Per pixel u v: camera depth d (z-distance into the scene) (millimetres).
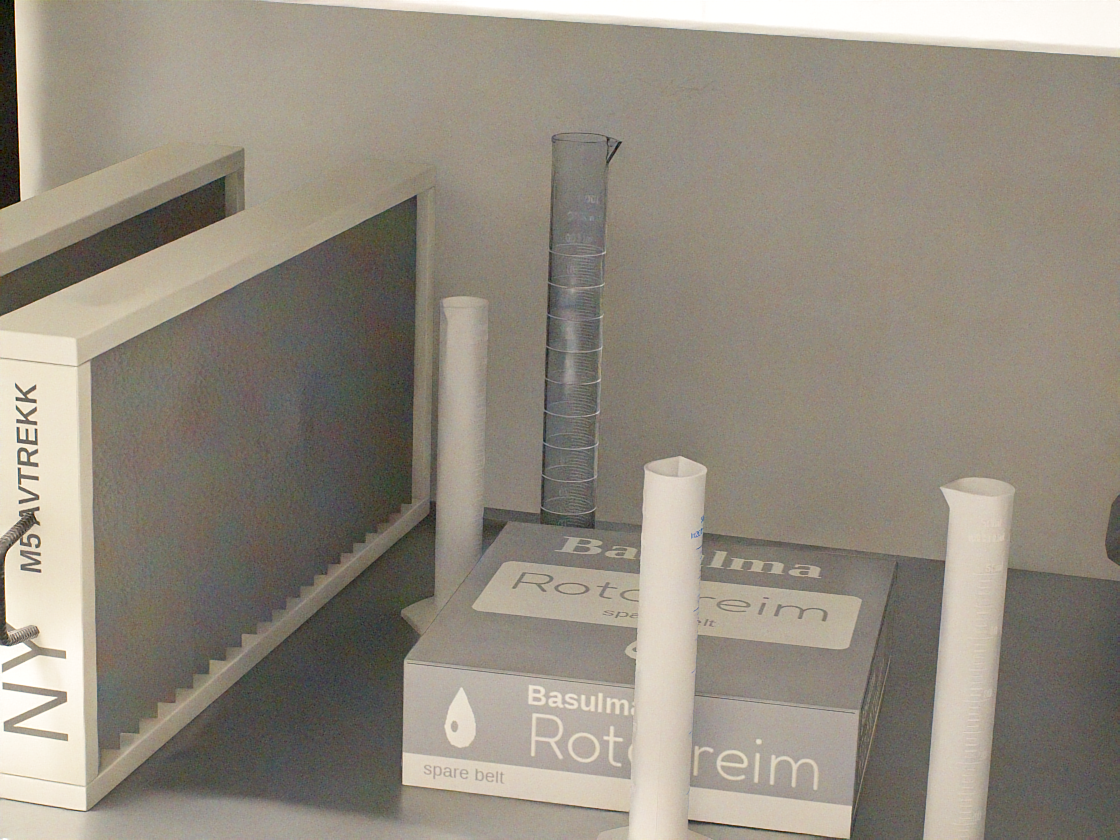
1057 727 1177
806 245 1432
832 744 1040
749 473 1478
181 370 1114
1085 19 763
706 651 1093
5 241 1165
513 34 1445
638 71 1431
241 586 1200
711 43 1416
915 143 1400
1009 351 1417
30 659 1040
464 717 1073
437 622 1116
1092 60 1362
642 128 1440
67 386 1000
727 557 1216
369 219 1334
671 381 1476
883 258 1422
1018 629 1304
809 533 1478
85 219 1229
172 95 1512
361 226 1316
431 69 1464
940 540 1458
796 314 1445
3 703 1049
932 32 777
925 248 1414
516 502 1523
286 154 1503
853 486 1463
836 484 1466
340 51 1476
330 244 1282
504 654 1081
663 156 1441
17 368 1005
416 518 1435
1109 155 1374
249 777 1092
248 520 1210
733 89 1419
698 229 1447
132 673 1096
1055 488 1432
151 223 1333
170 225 1352
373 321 1350
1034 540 1443
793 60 1406
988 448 1436
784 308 1446
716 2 792
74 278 1248
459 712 1073
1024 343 1414
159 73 1510
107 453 1049
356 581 1341
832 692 1051
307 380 1265
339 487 1319
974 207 1401
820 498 1471
